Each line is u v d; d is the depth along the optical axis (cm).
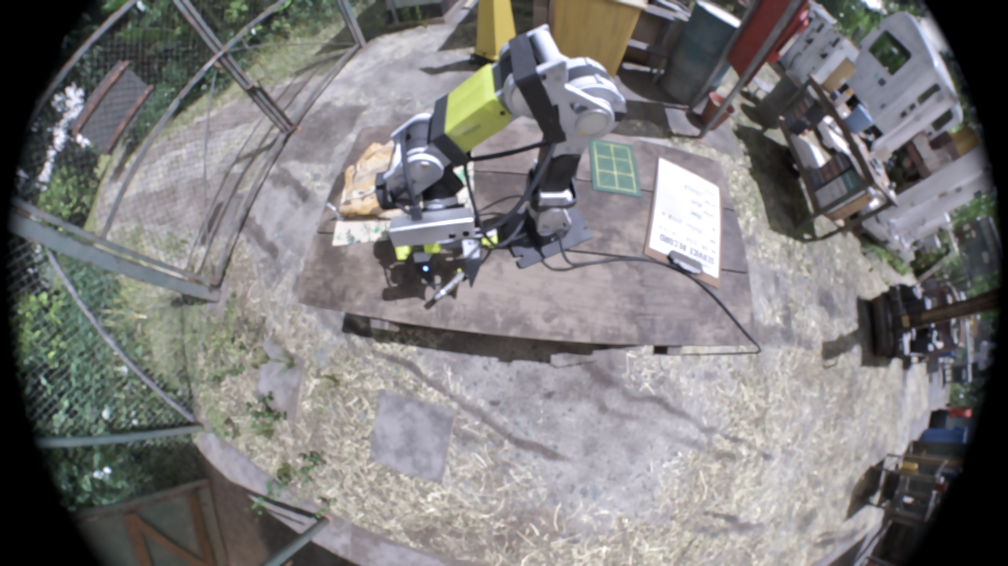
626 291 50.7
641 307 49.6
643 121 169.6
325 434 112.0
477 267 40.2
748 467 95.5
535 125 64.4
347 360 125.2
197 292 115.7
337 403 118.1
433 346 127.1
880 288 117.9
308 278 53.6
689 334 47.4
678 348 49.7
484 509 101.4
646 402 114.8
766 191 151.7
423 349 126.7
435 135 23.6
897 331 69.3
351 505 99.8
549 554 91.2
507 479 106.4
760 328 121.3
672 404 113.3
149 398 71.6
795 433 96.4
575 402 117.1
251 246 149.3
